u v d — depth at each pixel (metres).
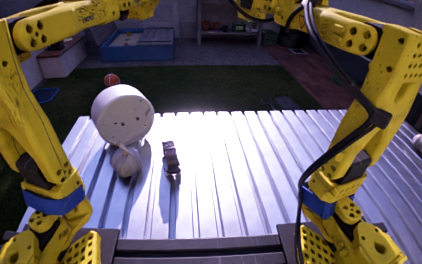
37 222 0.189
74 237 0.251
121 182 0.380
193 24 4.281
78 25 0.175
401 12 2.150
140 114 0.448
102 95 0.407
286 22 0.218
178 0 3.970
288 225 0.279
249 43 4.267
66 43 2.919
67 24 0.160
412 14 1.996
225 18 4.280
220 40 4.346
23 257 0.161
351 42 0.162
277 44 4.329
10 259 0.160
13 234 0.247
